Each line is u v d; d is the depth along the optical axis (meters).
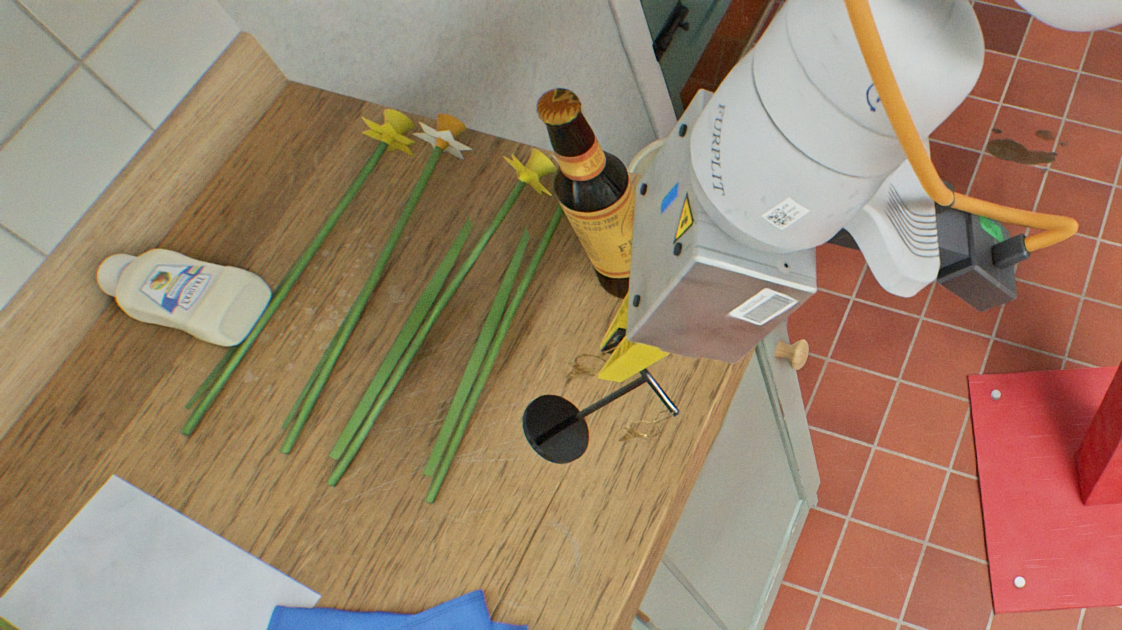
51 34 0.778
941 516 1.720
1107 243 1.974
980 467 1.746
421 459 0.804
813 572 1.679
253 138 0.964
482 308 0.869
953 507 1.727
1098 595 1.638
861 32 0.278
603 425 0.815
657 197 0.432
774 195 0.352
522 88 1.426
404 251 0.899
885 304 1.920
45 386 0.843
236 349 0.846
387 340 0.857
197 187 0.933
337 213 0.896
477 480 0.795
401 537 0.774
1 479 0.804
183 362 0.851
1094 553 1.671
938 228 0.435
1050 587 1.646
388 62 1.152
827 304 1.922
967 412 1.812
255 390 0.837
